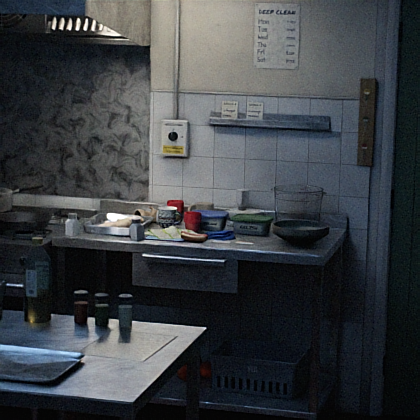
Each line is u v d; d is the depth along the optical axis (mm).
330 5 5636
